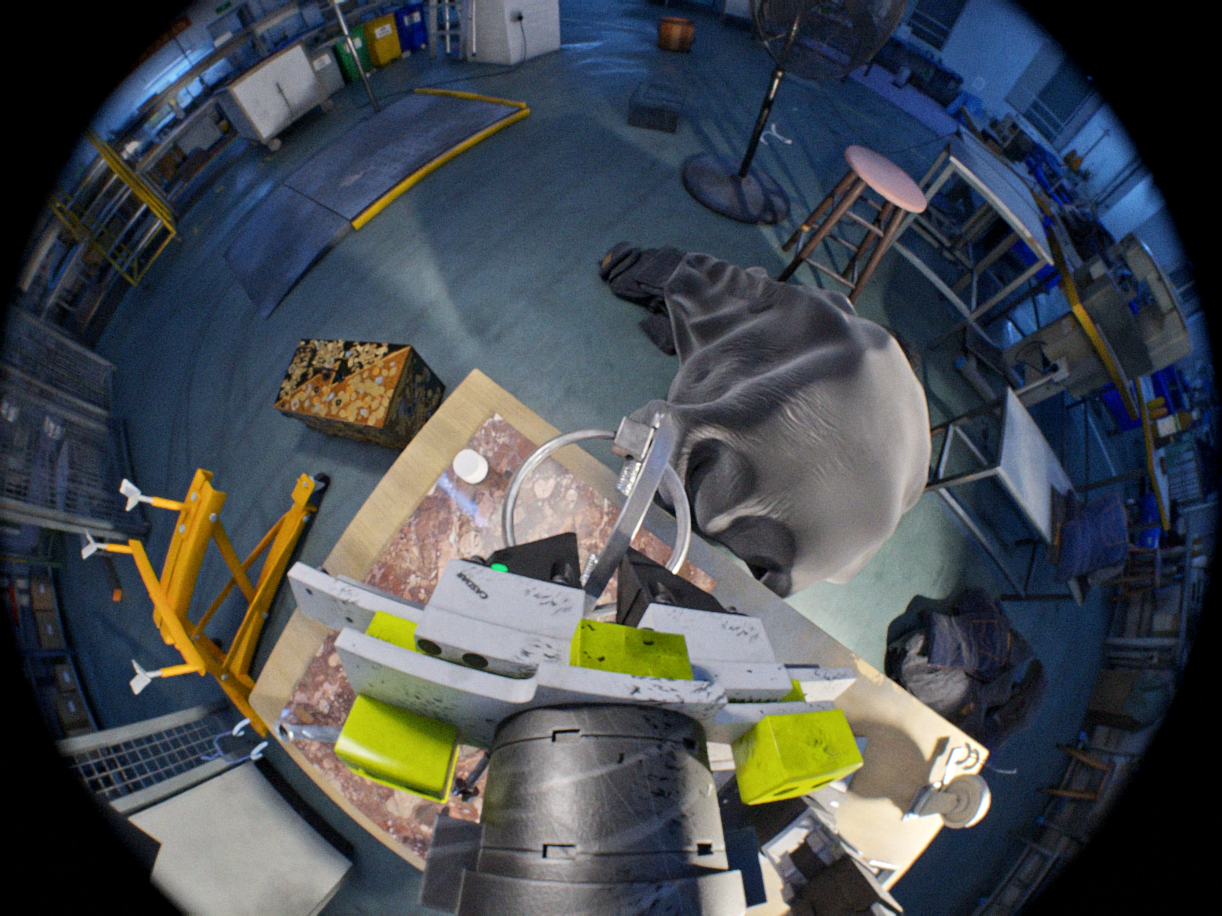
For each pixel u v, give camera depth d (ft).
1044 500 2.081
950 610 3.195
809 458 1.704
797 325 2.182
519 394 3.704
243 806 1.623
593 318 3.937
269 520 3.294
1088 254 1.815
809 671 0.359
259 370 3.762
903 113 7.128
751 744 0.252
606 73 5.841
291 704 1.141
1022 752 2.428
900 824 0.996
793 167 4.961
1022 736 2.530
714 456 2.160
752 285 2.762
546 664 0.234
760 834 0.896
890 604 3.240
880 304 4.210
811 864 0.596
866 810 1.054
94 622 2.389
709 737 0.266
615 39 6.827
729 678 0.295
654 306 3.601
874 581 3.306
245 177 5.318
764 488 1.814
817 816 0.804
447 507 1.405
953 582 3.282
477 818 1.073
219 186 5.412
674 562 0.684
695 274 3.305
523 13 4.736
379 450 3.533
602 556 0.484
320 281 4.112
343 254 4.232
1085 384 2.221
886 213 2.802
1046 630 3.005
